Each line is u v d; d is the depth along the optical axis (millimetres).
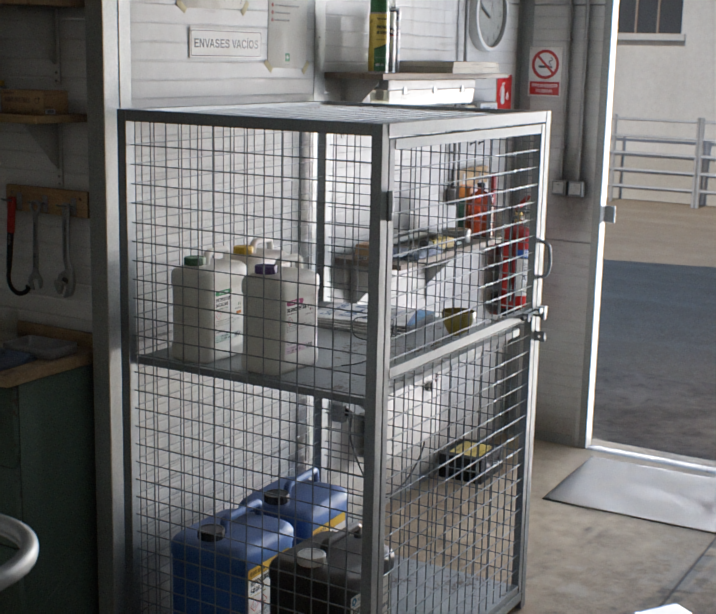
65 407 3208
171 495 3445
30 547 1344
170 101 3293
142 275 3221
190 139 3322
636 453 5339
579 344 5338
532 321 3605
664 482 4981
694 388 6433
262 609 3129
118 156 3104
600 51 5073
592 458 5258
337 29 3967
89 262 3270
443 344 3122
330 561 3166
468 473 5007
